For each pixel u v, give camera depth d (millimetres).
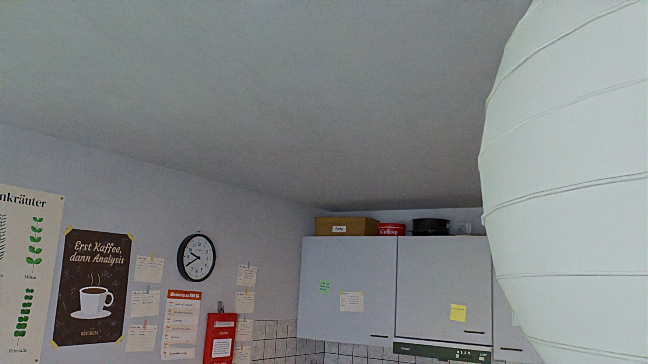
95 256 2232
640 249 222
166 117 1787
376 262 3125
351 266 3201
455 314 2841
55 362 2073
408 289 2997
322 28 1122
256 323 3024
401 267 3042
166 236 2540
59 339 2089
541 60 280
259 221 3093
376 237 3153
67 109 1760
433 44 1167
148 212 2463
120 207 2344
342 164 2313
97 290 2231
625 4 238
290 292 3293
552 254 264
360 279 3156
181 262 2565
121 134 2026
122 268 2334
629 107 226
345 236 3259
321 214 3618
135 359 2364
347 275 3204
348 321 3146
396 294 3043
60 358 2090
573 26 262
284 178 2674
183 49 1260
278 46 1217
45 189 2078
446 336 2845
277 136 1939
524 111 284
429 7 1019
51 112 1802
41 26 1185
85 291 2187
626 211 226
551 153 262
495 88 338
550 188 262
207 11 1079
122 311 2322
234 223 2922
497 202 313
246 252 2988
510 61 322
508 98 309
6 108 1786
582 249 247
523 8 1006
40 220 2053
